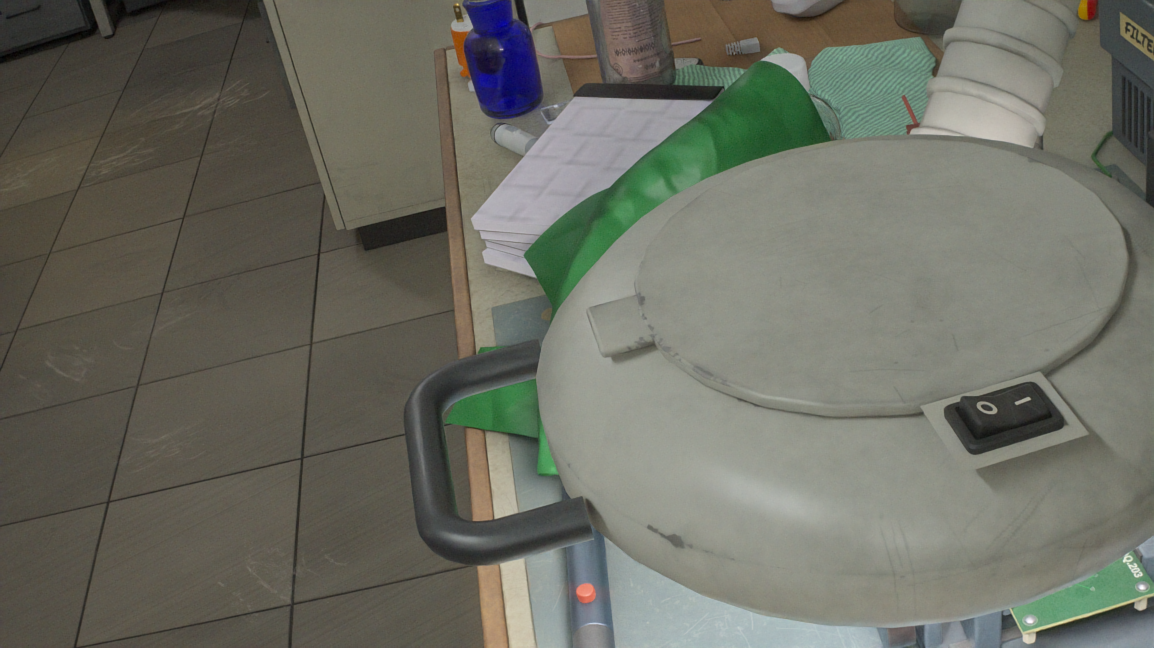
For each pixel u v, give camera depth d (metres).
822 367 0.252
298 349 2.390
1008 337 0.248
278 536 1.962
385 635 1.749
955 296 0.262
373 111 2.481
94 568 1.978
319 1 2.352
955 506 0.229
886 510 0.231
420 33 2.410
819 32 1.127
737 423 0.251
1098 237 0.270
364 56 2.420
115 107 3.699
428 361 2.274
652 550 0.255
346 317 2.449
